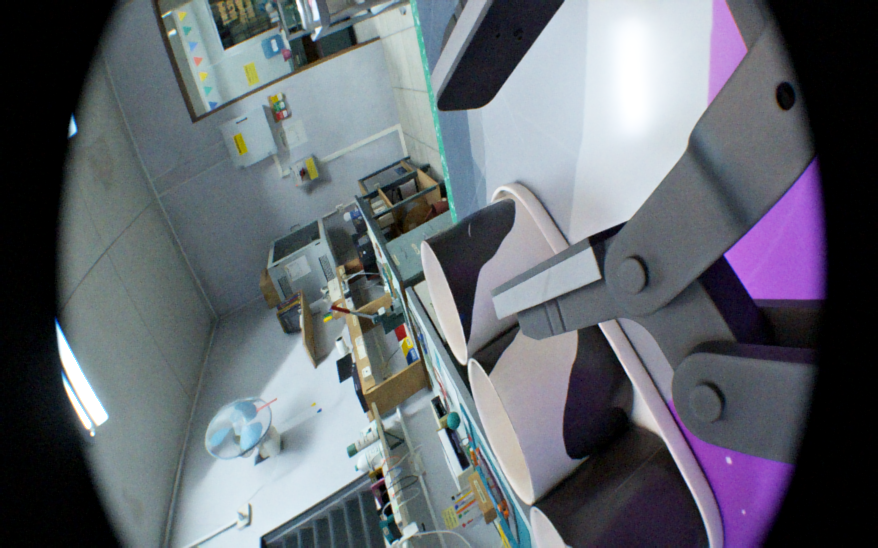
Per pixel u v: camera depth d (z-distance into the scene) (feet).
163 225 10.549
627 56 0.686
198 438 7.992
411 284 6.321
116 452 5.644
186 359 9.595
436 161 10.194
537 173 1.149
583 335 0.990
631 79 0.696
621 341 0.951
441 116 1.801
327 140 11.998
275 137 11.294
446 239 1.150
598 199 0.915
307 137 11.705
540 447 0.890
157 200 10.329
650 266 0.175
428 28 1.591
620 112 0.754
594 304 0.229
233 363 9.962
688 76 0.576
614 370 0.954
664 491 0.817
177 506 6.600
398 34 9.732
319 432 7.229
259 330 10.916
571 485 0.934
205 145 10.483
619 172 0.815
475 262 1.094
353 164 12.609
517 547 3.592
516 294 0.276
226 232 11.546
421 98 9.661
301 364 9.071
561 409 0.912
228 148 10.503
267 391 8.637
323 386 8.232
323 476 6.412
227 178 11.057
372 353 8.619
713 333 0.165
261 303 12.229
